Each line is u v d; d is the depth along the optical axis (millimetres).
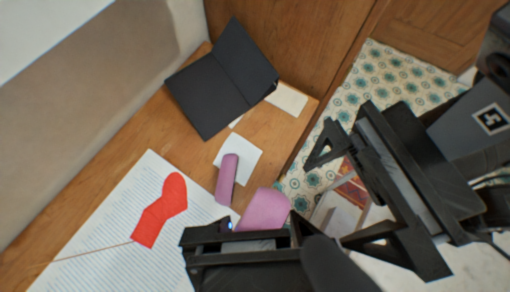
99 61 397
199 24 586
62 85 363
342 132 187
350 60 435
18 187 381
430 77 1685
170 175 463
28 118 343
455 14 1426
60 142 407
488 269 490
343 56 437
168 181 457
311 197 1311
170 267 395
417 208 124
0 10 137
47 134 380
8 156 344
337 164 1396
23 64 160
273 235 136
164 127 514
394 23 1666
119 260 399
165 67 552
